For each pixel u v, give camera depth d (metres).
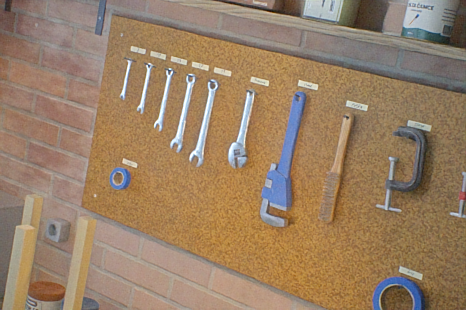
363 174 1.944
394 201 1.903
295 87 2.041
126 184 2.331
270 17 1.875
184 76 2.239
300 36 2.062
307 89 2.021
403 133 1.849
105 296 2.480
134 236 2.405
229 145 2.162
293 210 2.058
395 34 1.918
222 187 2.180
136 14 2.367
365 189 1.943
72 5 2.509
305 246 2.042
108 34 2.431
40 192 2.624
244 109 2.092
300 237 2.049
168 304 2.341
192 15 2.252
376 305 1.886
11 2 2.659
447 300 1.842
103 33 2.443
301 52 2.062
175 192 2.273
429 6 1.698
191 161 2.185
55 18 2.553
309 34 2.047
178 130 2.211
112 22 2.380
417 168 1.829
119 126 2.382
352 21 1.872
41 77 2.600
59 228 2.521
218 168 2.185
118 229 2.440
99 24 2.445
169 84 2.232
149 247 2.374
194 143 2.228
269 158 2.092
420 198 1.867
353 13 1.864
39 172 2.623
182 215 2.262
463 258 1.817
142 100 2.284
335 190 1.951
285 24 1.853
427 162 1.854
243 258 2.150
